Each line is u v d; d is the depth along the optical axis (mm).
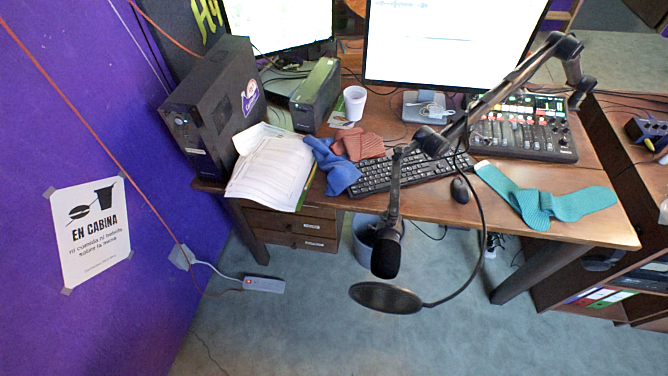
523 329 1373
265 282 1497
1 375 670
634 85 2477
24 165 661
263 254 1489
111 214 902
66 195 760
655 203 890
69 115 743
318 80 1078
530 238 1552
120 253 955
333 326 1399
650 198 907
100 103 821
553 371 1271
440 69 996
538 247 1471
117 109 876
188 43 1112
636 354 1303
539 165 988
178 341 1343
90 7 760
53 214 735
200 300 1486
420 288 1498
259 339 1372
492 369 1281
